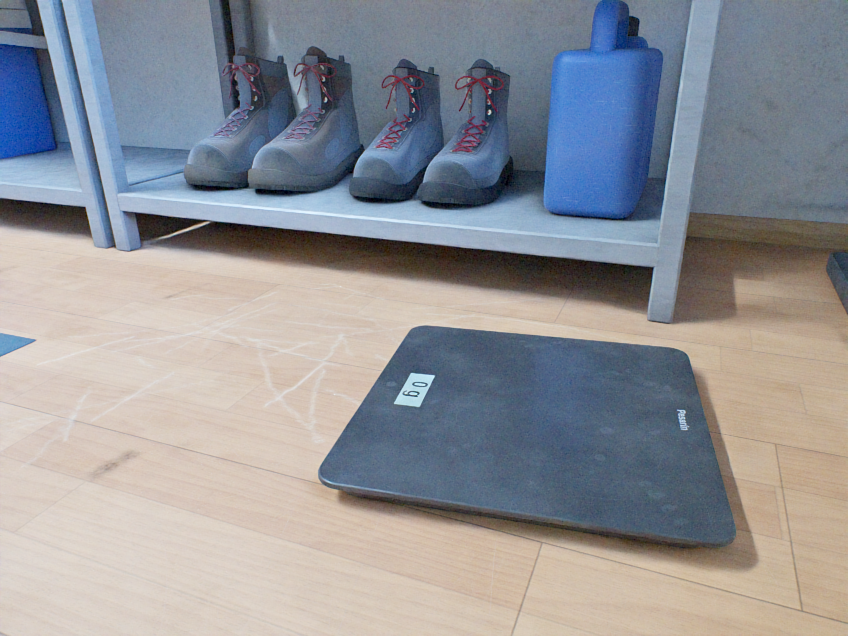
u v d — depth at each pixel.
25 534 0.467
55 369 0.703
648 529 0.430
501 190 1.018
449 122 1.246
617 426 0.544
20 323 0.820
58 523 0.477
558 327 0.791
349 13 1.239
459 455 0.509
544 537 0.458
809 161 1.049
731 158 1.089
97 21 1.462
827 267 0.950
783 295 0.881
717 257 1.036
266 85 1.148
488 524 0.471
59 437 0.581
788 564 0.433
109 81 1.514
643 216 0.884
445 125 1.252
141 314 0.843
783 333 0.768
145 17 1.411
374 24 1.229
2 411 0.624
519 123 1.198
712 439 0.568
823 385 0.653
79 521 0.479
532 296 0.888
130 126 1.541
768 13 0.996
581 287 0.918
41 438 0.580
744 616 0.395
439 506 0.477
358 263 1.028
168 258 1.061
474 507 0.455
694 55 0.677
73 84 1.009
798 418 0.598
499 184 0.994
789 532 0.461
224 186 1.058
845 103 1.003
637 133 0.817
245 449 0.561
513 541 0.455
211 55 1.386
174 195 1.037
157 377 0.683
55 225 1.260
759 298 0.872
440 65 1.212
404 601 0.407
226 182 1.056
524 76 1.163
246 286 0.936
